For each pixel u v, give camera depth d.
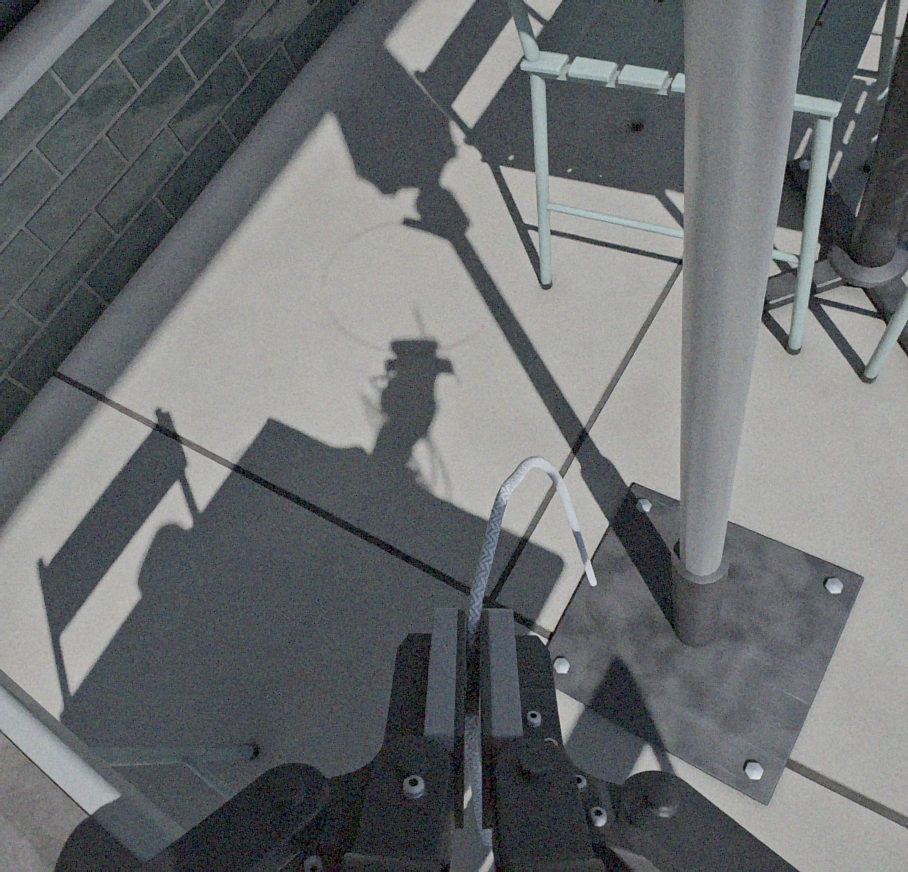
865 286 1.160
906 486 1.036
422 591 1.150
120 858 0.344
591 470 1.166
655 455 1.150
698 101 0.265
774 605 1.006
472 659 0.155
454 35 1.731
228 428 1.391
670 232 1.078
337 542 1.227
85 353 1.579
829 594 0.994
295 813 0.112
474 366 1.311
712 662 0.994
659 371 1.212
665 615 1.035
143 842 0.346
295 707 1.122
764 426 1.127
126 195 1.560
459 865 0.973
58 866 0.350
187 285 1.591
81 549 1.355
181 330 1.536
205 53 1.587
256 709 1.137
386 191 1.562
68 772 0.371
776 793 0.917
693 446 0.500
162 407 1.456
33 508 1.428
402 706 0.138
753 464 1.106
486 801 0.132
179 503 1.344
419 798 0.114
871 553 1.010
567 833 0.108
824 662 0.960
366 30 1.828
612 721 1.002
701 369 0.412
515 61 1.636
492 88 1.617
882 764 0.899
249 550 1.263
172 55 1.529
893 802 0.878
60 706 1.225
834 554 1.022
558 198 1.431
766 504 1.075
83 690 1.227
